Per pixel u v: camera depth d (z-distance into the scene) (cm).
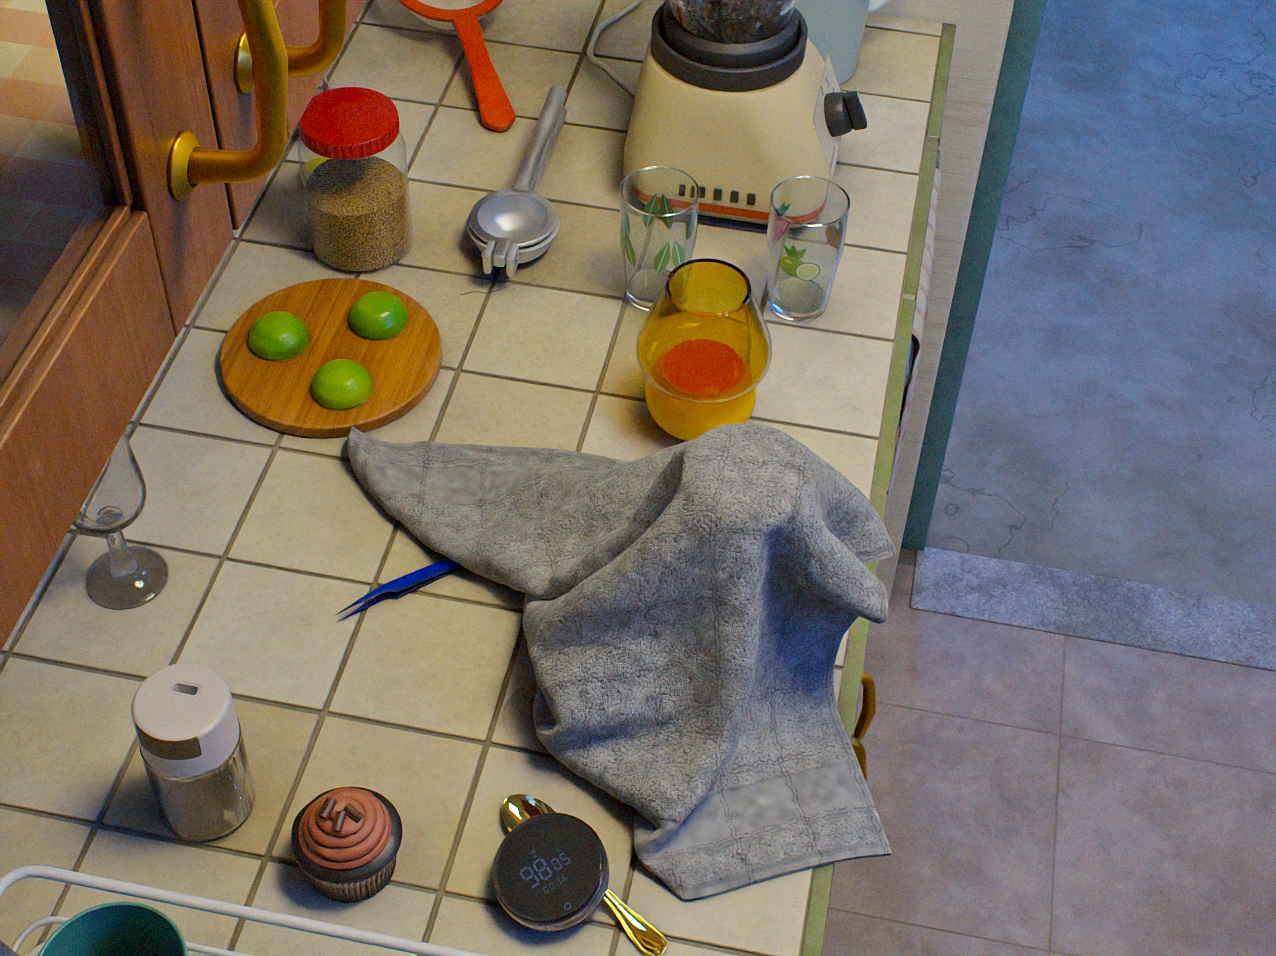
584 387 137.4
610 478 120.6
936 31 171.9
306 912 106.4
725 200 148.3
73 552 124.9
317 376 133.6
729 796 112.1
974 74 177.0
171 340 61.9
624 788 109.7
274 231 149.1
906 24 172.6
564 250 148.4
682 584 106.1
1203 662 233.1
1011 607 238.2
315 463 131.3
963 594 239.5
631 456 132.5
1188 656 233.7
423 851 109.4
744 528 103.4
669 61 143.7
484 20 171.3
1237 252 290.3
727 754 108.3
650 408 131.8
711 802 111.6
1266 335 276.8
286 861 108.9
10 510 52.0
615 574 106.9
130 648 119.3
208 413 134.5
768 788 112.6
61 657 118.7
